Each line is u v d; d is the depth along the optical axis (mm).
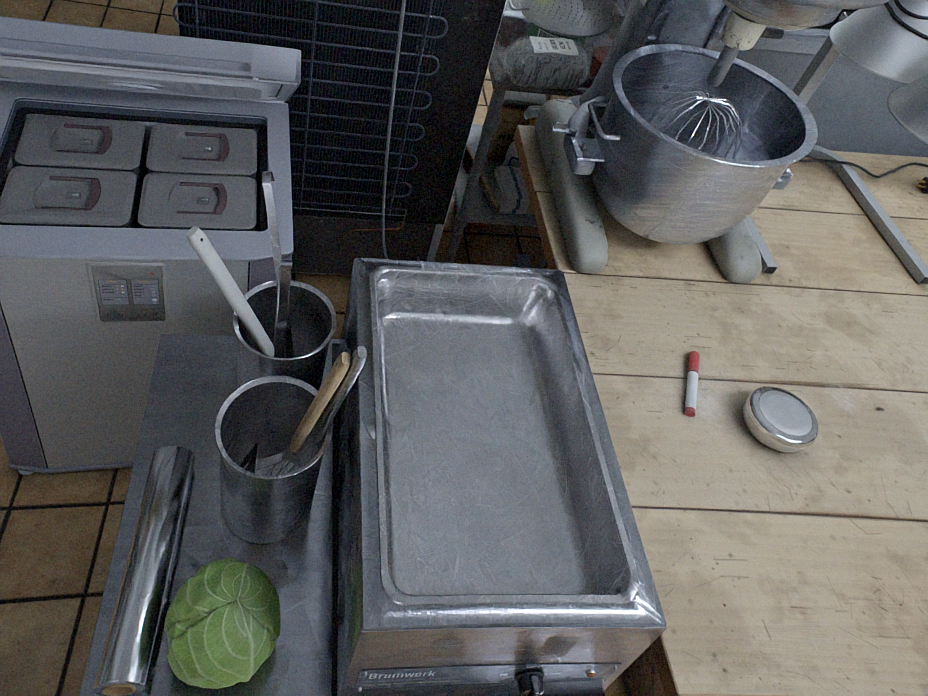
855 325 1561
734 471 1271
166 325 1609
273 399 1192
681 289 1543
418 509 1104
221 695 1075
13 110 1679
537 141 1804
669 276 1563
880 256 1726
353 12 1834
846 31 1559
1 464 1944
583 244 1497
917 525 1272
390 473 1131
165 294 1539
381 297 1292
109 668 1027
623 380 1356
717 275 1591
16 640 1707
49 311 1528
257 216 2006
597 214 1551
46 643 1710
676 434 1299
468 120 2090
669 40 1555
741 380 1409
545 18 2012
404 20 1860
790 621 1123
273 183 1654
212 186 1640
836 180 1901
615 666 1052
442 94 2021
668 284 1546
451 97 2031
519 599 947
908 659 1124
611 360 1382
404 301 1320
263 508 1126
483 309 1353
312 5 1813
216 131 1759
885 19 1502
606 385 1341
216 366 1412
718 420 1335
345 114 2040
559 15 1996
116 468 1981
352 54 1914
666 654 1059
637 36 1561
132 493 1232
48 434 1821
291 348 1337
